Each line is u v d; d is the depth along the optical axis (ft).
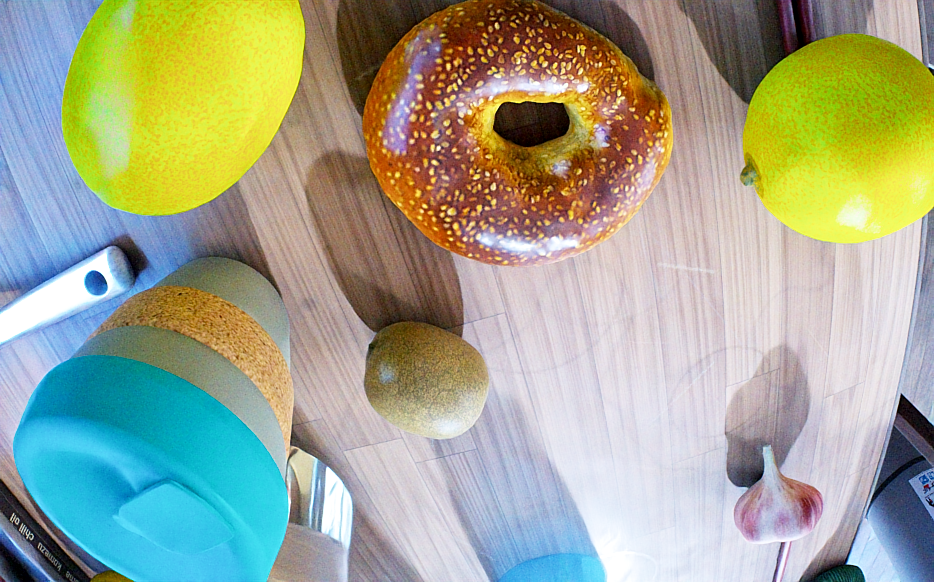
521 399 0.901
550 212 0.656
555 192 0.649
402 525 1.038
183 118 0.445
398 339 0.731
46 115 0.624
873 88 0.470
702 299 0.833
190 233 0.733
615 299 0.823
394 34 0.631
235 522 0.442
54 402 0.405
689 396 0.924
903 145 0.467
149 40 0.404
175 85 0.424
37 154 0.649
